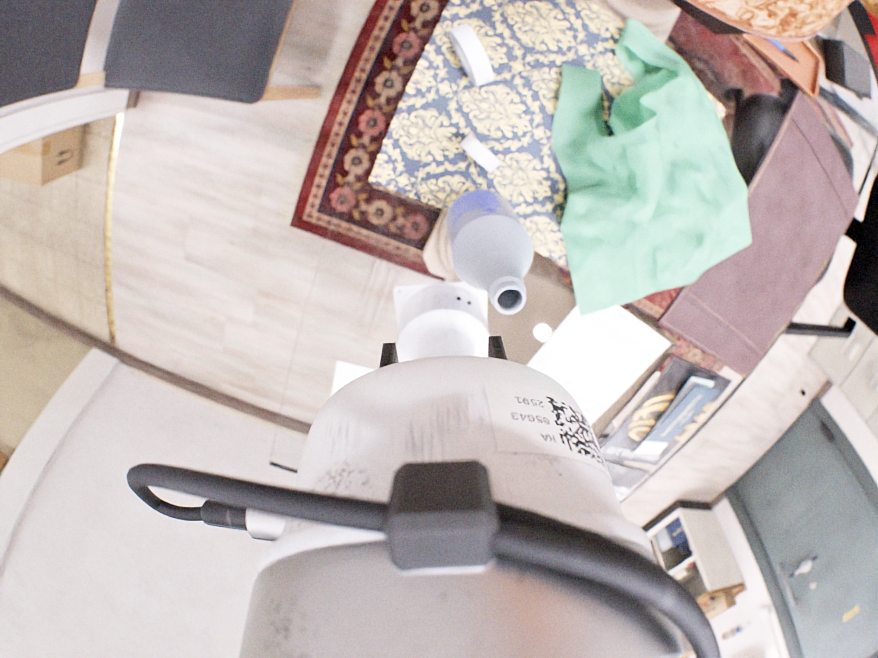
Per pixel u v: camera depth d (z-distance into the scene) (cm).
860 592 86.5
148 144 102.9
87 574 74.1
